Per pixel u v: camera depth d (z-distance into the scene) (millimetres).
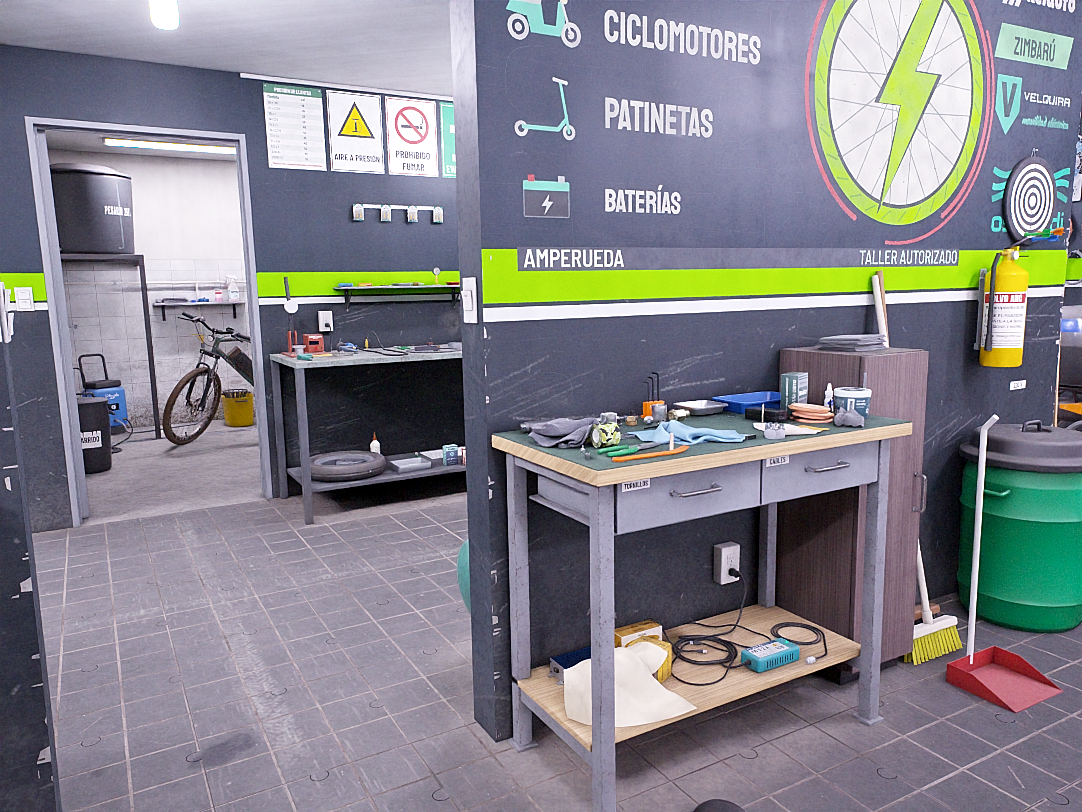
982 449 2422
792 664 2182
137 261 6567
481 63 1920
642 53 2142
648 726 1899
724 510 1874
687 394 2368
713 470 1841
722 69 2282
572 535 2224
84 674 2630
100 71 4068
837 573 2411
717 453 1787
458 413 5284
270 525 4214
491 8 1916
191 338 7382
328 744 2193
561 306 2114
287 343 4680
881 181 2667
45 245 4040
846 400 2157
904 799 1930
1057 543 2726
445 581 3368
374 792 1983
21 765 1624
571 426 1916
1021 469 2713
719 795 1948
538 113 2011
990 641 2746
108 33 3705
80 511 4324
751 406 2267
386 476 4483
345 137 4698
